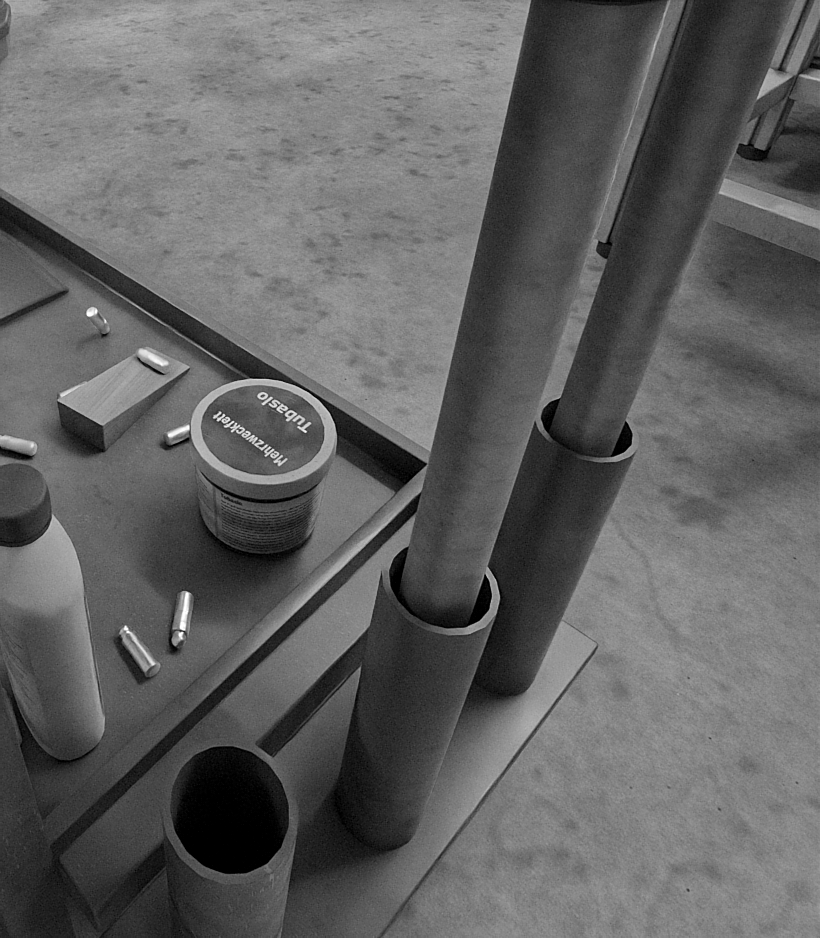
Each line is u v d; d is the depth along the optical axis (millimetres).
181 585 578
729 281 1021
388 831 451
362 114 1458
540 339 254
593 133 213
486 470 290
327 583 538
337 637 433
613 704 633
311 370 955
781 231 895
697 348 933
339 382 936
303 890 453
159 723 474
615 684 645
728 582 705
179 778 305
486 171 1274
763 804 570
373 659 382
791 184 1180
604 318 369
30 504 387
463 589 332
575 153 217
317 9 1893
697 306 989
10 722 288
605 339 372
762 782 581
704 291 1010
